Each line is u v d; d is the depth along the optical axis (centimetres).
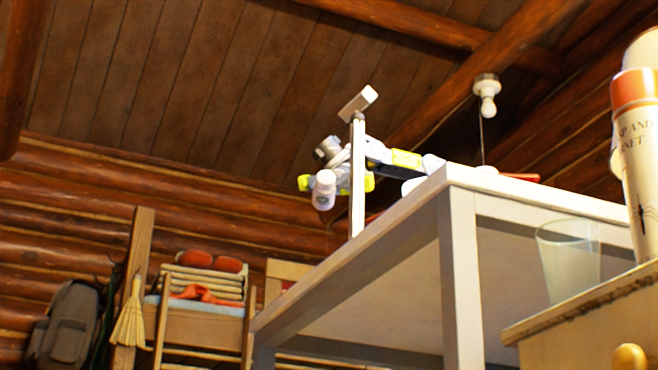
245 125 449.9
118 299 410.8
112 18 398.5
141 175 445.1
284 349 173.1
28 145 428.3
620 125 89.9
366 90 155.4
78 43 403.9
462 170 113.7
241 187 471.9
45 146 433.6
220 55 420.5
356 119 155.9
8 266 400.0
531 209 117.4
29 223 410.3
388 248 126.0
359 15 401.1
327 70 436.2
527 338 93.2
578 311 85.6
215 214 454.8
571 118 423.3
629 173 86.9
